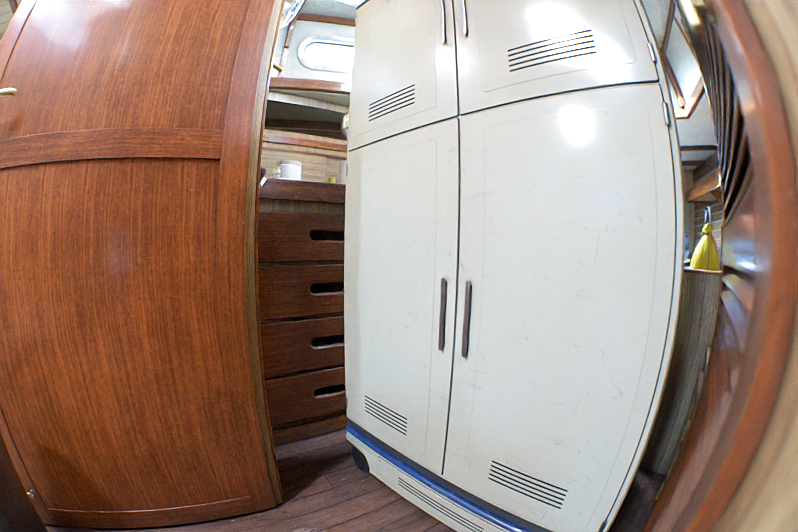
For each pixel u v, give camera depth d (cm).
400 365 69.9
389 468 74.5
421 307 64.4
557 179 42.5
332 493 77.0
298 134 142.5
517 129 46.4
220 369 59.6
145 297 49.8
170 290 52.8
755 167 8.8
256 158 62.1
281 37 123.7
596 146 37.3
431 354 63.1
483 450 53.7
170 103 48.0
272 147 136.0
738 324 14.9
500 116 48.6
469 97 52.7
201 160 54.0
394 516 69.0
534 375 46.6
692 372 63.4
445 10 54.0
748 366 8.7
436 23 56.2
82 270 41.2
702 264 65.5
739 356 13.4
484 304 53.5
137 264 48.4
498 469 51.0
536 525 44.8
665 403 69.7
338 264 106.2
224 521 58.2
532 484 45.6
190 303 55.4
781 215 6.1
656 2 74.3
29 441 29.3
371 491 79.2
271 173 137.9
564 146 41.0
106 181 42.6
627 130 33.5
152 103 45.7
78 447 38.2
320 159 151.3
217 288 58.3
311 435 105.0
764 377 6.6
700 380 52.9
